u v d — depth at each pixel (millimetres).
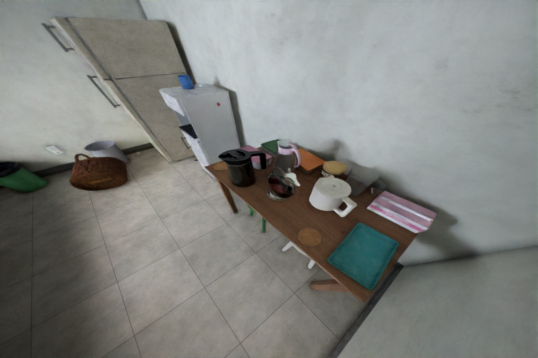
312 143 1006
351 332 896
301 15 626
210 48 1120
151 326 937
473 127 495
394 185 797
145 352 862
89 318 957
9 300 1012
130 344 883
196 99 1101
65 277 1109
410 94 549
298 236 647
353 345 793
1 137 1468
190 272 1147
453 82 468
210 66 1251
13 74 1286
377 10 484
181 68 1425
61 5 1203
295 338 912
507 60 389
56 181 1780
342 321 969
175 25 1237
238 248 1278
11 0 1092
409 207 691
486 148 503
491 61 405
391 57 525
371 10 492
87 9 1275
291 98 904
